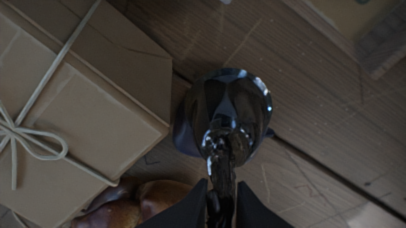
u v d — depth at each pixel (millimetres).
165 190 277
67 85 174
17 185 213
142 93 187
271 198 318
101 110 180
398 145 278
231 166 163
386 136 275
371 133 274
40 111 182
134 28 235
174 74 262
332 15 222
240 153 175
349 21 223
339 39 232
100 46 189
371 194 308
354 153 286
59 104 180
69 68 168
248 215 112
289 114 271
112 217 285
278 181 307
